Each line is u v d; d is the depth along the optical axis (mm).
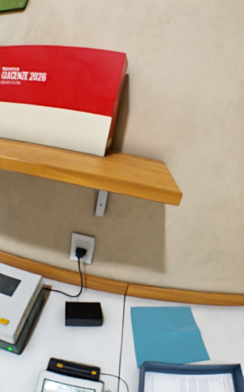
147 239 673
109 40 449
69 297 694
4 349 427
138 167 438
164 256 698
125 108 521
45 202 636
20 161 326
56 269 723
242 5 373
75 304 627
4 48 367
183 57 460
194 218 637
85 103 418
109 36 445
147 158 557
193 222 643
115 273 737
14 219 667
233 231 652
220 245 675
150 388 423
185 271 724
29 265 725
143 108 519
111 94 408
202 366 472
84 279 735
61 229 672
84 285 748
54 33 439
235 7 380
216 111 510
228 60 452
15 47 368
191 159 566
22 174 602
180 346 579
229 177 581
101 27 434
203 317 713
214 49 443
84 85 403
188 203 618
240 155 553
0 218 669
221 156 558
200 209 625
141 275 737
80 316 588
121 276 742
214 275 731
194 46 445
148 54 462
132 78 489
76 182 337
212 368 479
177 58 462
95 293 742
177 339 605
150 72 481
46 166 328
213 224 644
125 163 446
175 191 340
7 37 436
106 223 655
